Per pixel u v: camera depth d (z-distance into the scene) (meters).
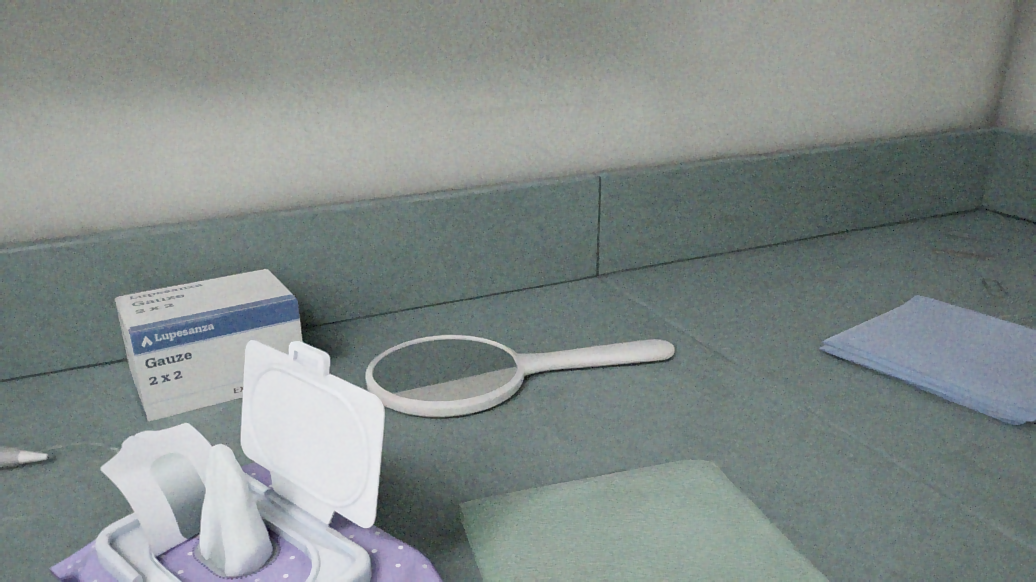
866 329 0.641
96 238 0.579
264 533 0.337
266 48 0.602
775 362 0.605
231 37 0.590
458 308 0.709
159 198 0.606
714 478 0.444
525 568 0.384
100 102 0.567
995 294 0.731
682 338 0.647
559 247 0.750
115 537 0.346
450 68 0.668
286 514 0.362
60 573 0.363
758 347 0.630
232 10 0.584
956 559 0.398
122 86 0.570
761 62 0.801
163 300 0.557
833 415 0.532
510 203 0.712
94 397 0.562
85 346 0.600
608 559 0.390
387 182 0.678
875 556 0.402
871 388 0.566
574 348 0.631
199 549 0.349
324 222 0.646
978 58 0.933
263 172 0.632
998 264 0.807
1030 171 0.934
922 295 0.730
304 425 0.353
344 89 0.637
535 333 0.658
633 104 0.755
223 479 0.328
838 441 0.502
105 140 0.577
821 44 0.826
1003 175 0.966
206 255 0.615
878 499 0.446
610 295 0.735
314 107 0.632
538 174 0.737
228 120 0.608
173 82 0.583
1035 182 0.931
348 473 0.337
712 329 0.663
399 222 0.674
